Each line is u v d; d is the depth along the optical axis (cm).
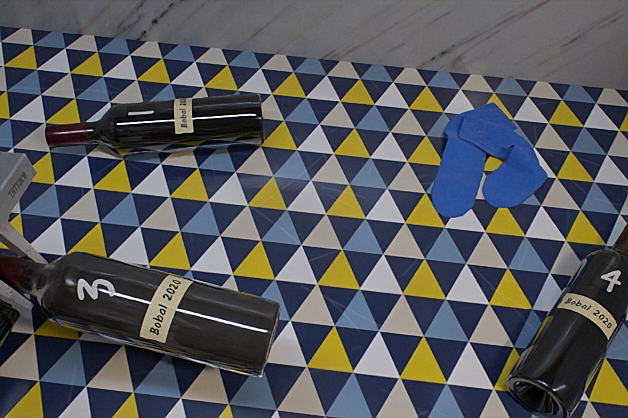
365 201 83.7
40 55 98.1
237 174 85.6
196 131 82.4
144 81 95.5
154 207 81.9
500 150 89.6
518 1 86.8
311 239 79.9
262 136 84.5
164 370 69.1
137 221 80.5
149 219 80.8
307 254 78.5
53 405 66.5
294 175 85.9
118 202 82.2
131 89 94.4
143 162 86.2
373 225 81.5
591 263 72.0
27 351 69.9
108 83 95.0
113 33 100.3
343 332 72.5
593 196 85.6
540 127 92.8
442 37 93.5
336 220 81.7
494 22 90.2
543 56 94.4
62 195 82.5
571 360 63.7
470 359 71.2
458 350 71.8
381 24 92.8
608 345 66.7
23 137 88.1
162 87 94.9
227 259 77.7
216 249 78.5
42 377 68.2
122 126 81.0
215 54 99.6
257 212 82.0
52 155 86.4
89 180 84.1
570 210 84.0
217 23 96.1
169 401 67.2
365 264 78.0
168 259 77.4
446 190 84.9
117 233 79.3
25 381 67.9
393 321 73.6
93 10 96.8
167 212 81.5
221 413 66.6
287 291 75.4
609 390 69.6
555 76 97.4
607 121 94.0
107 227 79.8
